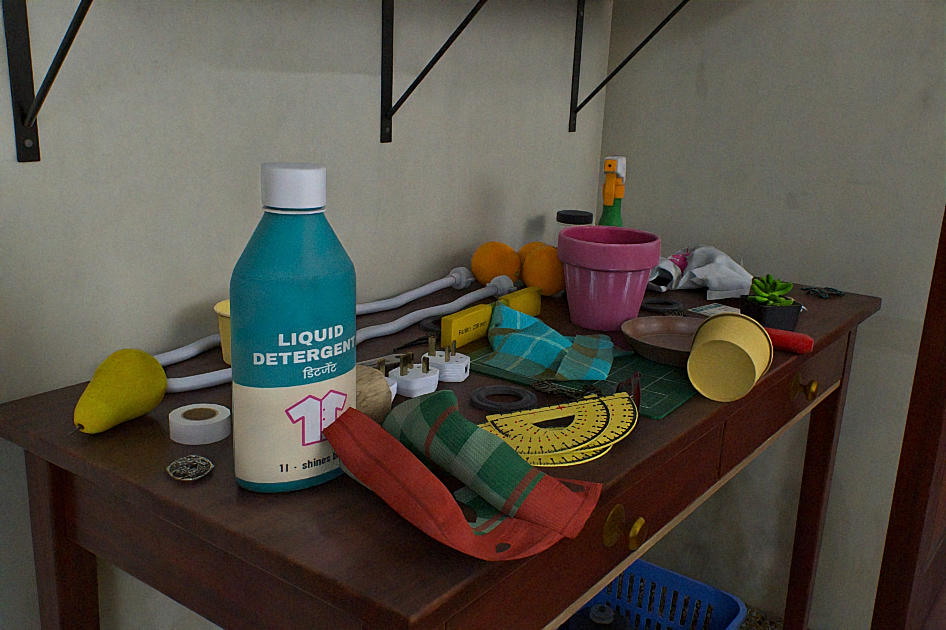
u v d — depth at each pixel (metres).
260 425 0.723
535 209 1.672
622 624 1.757
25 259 0.923
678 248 1.766
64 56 0.837
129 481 0.758
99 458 0.795
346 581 0.624
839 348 1.466
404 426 0.793
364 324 1.234
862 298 1.510
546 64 1.610
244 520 0.700
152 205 1.027
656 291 1.496
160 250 1.047
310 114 1.189
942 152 1.467
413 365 0.996
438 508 0.669
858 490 1.649
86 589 0.951
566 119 1.698
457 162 1.458
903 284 1.538
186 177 1.056
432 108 1.384
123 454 0.805
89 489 0.875
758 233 1.667
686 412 0.965
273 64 1.126
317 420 0.741
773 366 1.133
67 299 0.967
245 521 0.698
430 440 0.761
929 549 1.852
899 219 1.523
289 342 0.710
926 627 1.980
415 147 1.369
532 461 0.825
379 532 0.690
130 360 0.859
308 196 0.701
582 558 0.838
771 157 1.628
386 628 0.601
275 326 0.703
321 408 0.740
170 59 1.011
